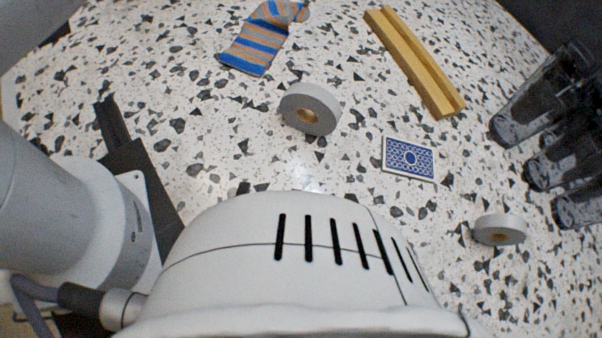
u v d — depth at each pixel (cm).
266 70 40.9
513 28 67.8
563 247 38.1
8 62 7.0
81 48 37.5
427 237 34.5
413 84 45.1
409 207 35.9
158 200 27.1
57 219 13.0
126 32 40.3
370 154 38.1
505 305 32.1
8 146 9.4
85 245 16.3
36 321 5.3
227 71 39.8
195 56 40.1
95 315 5.3
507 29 66.1
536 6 65.0
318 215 6.4
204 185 32.4
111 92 35.2
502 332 30.4
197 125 35.4
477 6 67.4
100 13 41.4
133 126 33.7
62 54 36.4
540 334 30.8
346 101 41.2
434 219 35.8
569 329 31.7
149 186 27.5
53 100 32.9
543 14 64.0
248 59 39.9
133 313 5.3
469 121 45.0
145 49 39.3
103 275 16.9
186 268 5.1
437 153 40.5
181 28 42.3
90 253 16.9
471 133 43.9
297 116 35.2
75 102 33.5
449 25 57.8
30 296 5.1
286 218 6.2
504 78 53.8
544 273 35.3
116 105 32.2
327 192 34.8
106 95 34.8
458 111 43.0
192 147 34.1
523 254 36.0
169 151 33.3
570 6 55.3
